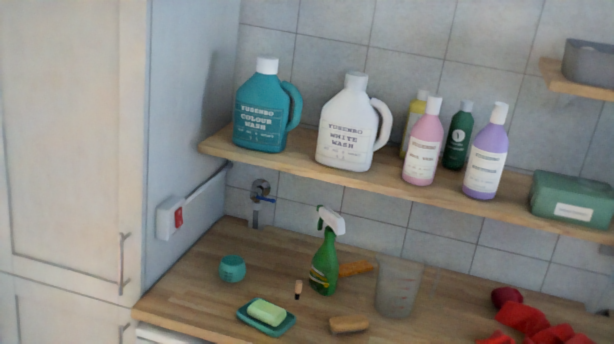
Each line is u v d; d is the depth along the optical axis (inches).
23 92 52.95
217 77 63.17
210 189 68.65
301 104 57.47
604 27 56.24
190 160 61.31
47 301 60.94
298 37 64.40
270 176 71.30
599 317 64.04
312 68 65.21
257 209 71.25
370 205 69.16
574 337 57.79
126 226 54.79
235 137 59.30
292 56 65.33
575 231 51.86
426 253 69.43
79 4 48.42
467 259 68.32
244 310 56.80
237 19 64.84
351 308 59.73
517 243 66.05
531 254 66.07
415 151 54.92
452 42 60.36
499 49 59.41
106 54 49.38
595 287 65.46
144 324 56.46
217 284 60.58
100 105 51.29
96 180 54.24
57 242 58.15
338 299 60.88
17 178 56.64
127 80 49.36
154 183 54.66
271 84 56.83
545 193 52.10
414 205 67.71
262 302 56.48
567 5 56.42
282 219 72.96
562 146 61.10
